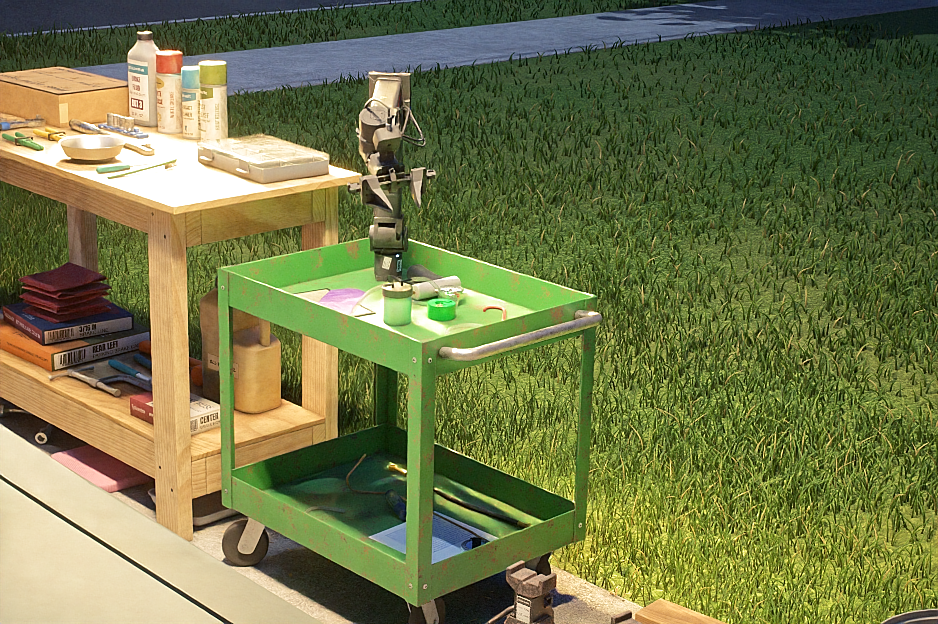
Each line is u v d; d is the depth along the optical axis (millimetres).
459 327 3397
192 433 3857
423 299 3573
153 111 4247
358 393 4700
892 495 4088
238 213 3675
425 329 3379
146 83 4226
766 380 4869
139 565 1221
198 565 1237
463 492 3743
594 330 3400
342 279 3700
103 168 3761
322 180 3754
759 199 7092
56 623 1112
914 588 3676
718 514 3956
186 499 3759
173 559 1238
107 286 4417
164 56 4137
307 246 3917
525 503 3642
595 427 4390
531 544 3424
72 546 1236
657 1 13492
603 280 5812
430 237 6149
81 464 4127
